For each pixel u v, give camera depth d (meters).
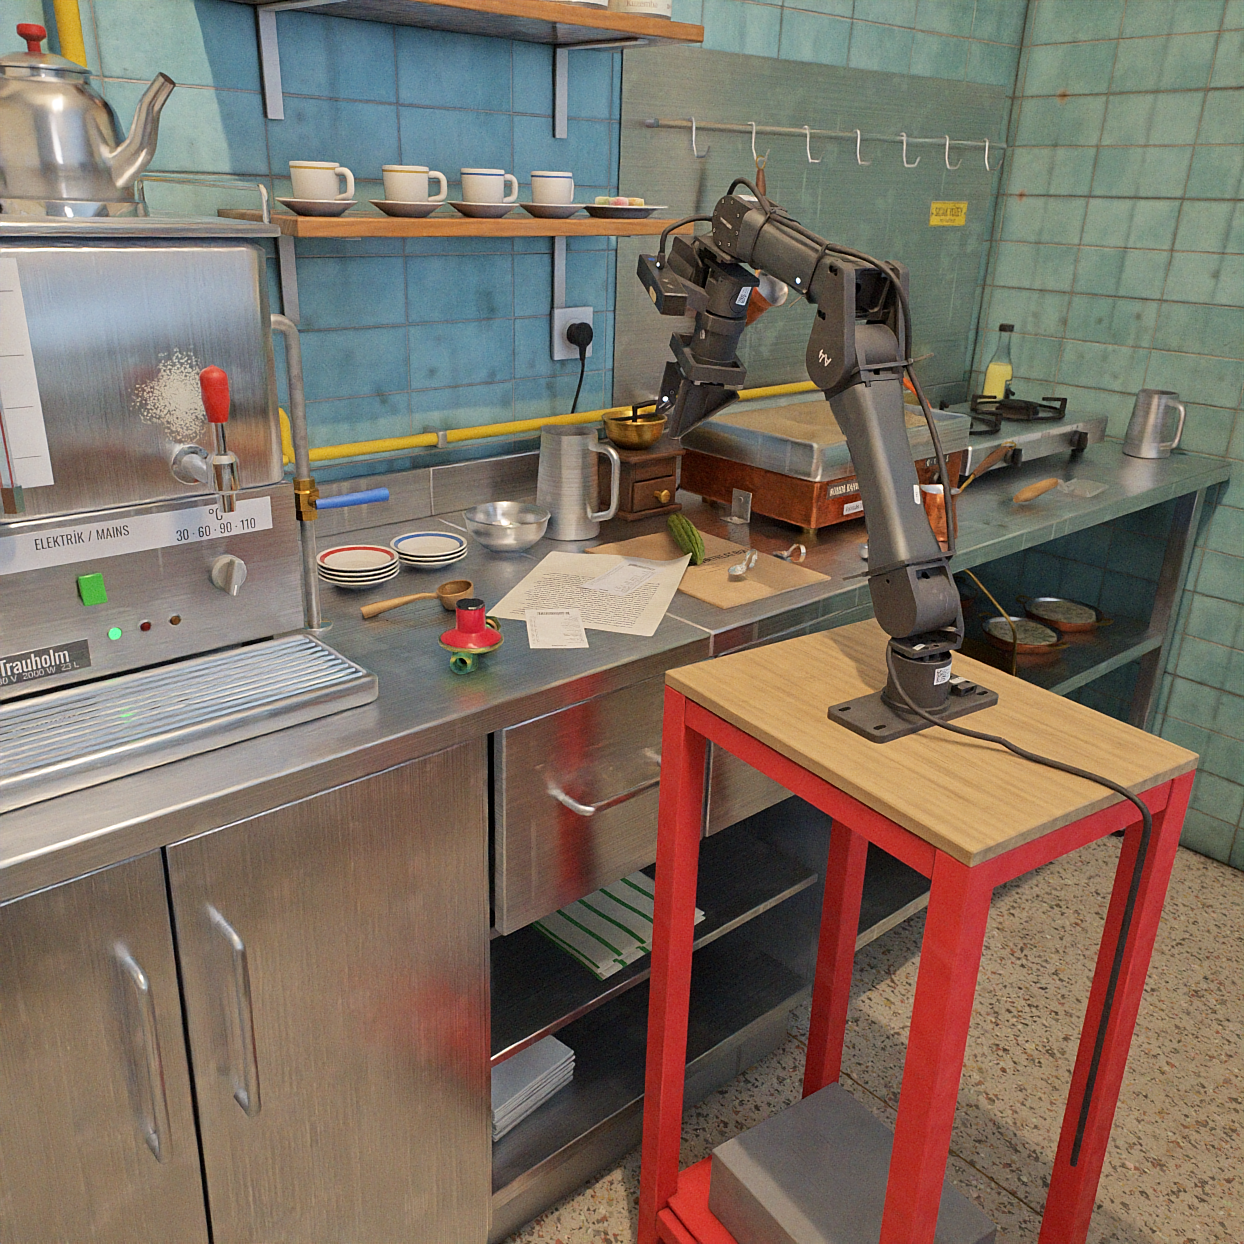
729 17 1.966
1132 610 2.630
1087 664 2.325
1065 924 2.369
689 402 1.399
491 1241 1.613
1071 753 1.108
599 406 2.028
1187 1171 1.792
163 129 1.422
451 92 1.663
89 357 1.055
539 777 1.283
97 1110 1.031
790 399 2.089
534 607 1.457
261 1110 1.157
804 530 1.807
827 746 1.105
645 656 1.330
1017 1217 1.699
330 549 1.537
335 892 1.136
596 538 1.749
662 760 1.300
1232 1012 2.138
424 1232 1.383
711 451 1.874
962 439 1.953
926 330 2.617
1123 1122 1.878
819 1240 1.357
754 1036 1.938
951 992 0.991
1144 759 1.102
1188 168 2.343
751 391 2.225
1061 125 2.511
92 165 1.096
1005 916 2.387
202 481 1.111
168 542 1.154
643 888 1.796
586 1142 1.628
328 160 1.570
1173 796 1.112
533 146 1.780
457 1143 1.375
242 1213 1.181
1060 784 1.050
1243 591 2.442
